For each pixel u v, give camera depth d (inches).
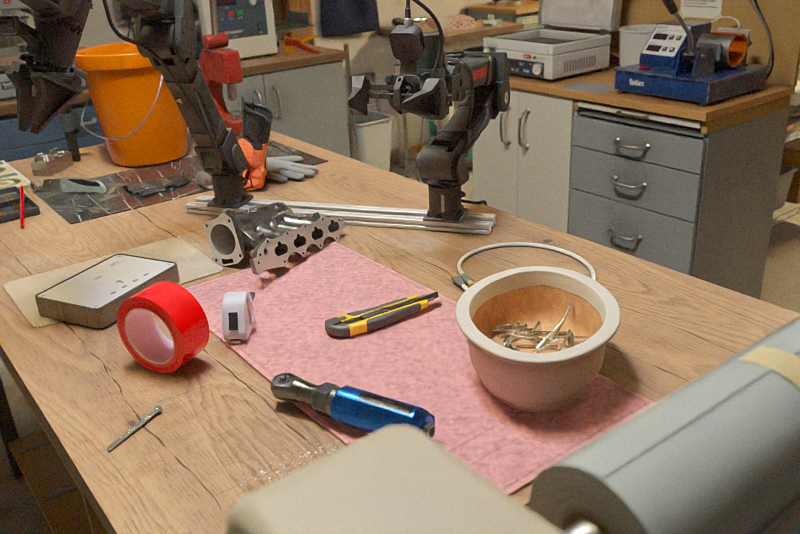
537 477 15.96
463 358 40.34
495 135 114.80
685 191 91.60
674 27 96.50
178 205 65.66
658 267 49.80
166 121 75.66
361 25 174.47
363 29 175.08
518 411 35.82
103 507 31.48
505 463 32.48
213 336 44.22
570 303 40.75
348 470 13.11
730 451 15.46
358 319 43.74
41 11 40.98
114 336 44.80
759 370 17.48
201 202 63.53
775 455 15.89
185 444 35.05
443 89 46.12
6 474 89.49
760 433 15.99
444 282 49.29
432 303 46.28
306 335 43.42
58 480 80.05
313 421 36.18
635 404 35.91
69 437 35.99
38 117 41.95
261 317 45.69
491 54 60.62
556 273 41.30
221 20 135.51
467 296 39.18
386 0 179.52
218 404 37.87
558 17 115.50
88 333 45.30
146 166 76.69
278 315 45.82
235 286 49.83
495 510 12.06
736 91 90.82
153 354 41.09
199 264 53.55
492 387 36.05
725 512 14.83
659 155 93.06
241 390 38.91
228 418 36.74
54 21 41.82
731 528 14.91
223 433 35.67
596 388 37.25
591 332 39.57
